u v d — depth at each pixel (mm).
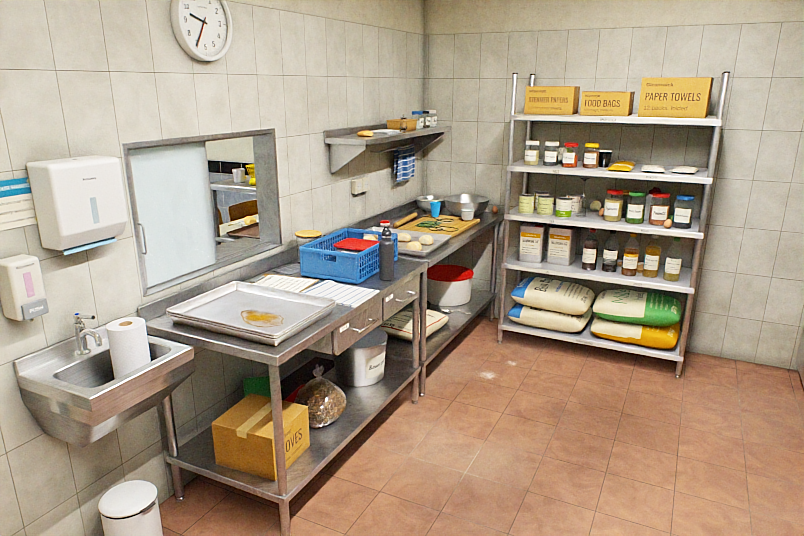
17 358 1939
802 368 3434
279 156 3008
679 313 3737
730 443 3051
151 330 2336
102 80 2074
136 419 2417
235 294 2616
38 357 1987
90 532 2291
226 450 2445
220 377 2839
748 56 3485
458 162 4463
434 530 2451
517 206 4173
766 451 2985
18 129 1842
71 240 1940
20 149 1856
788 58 3404
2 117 1795
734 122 3607
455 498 2641
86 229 1964
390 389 3110
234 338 2220
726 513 2552
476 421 3244
